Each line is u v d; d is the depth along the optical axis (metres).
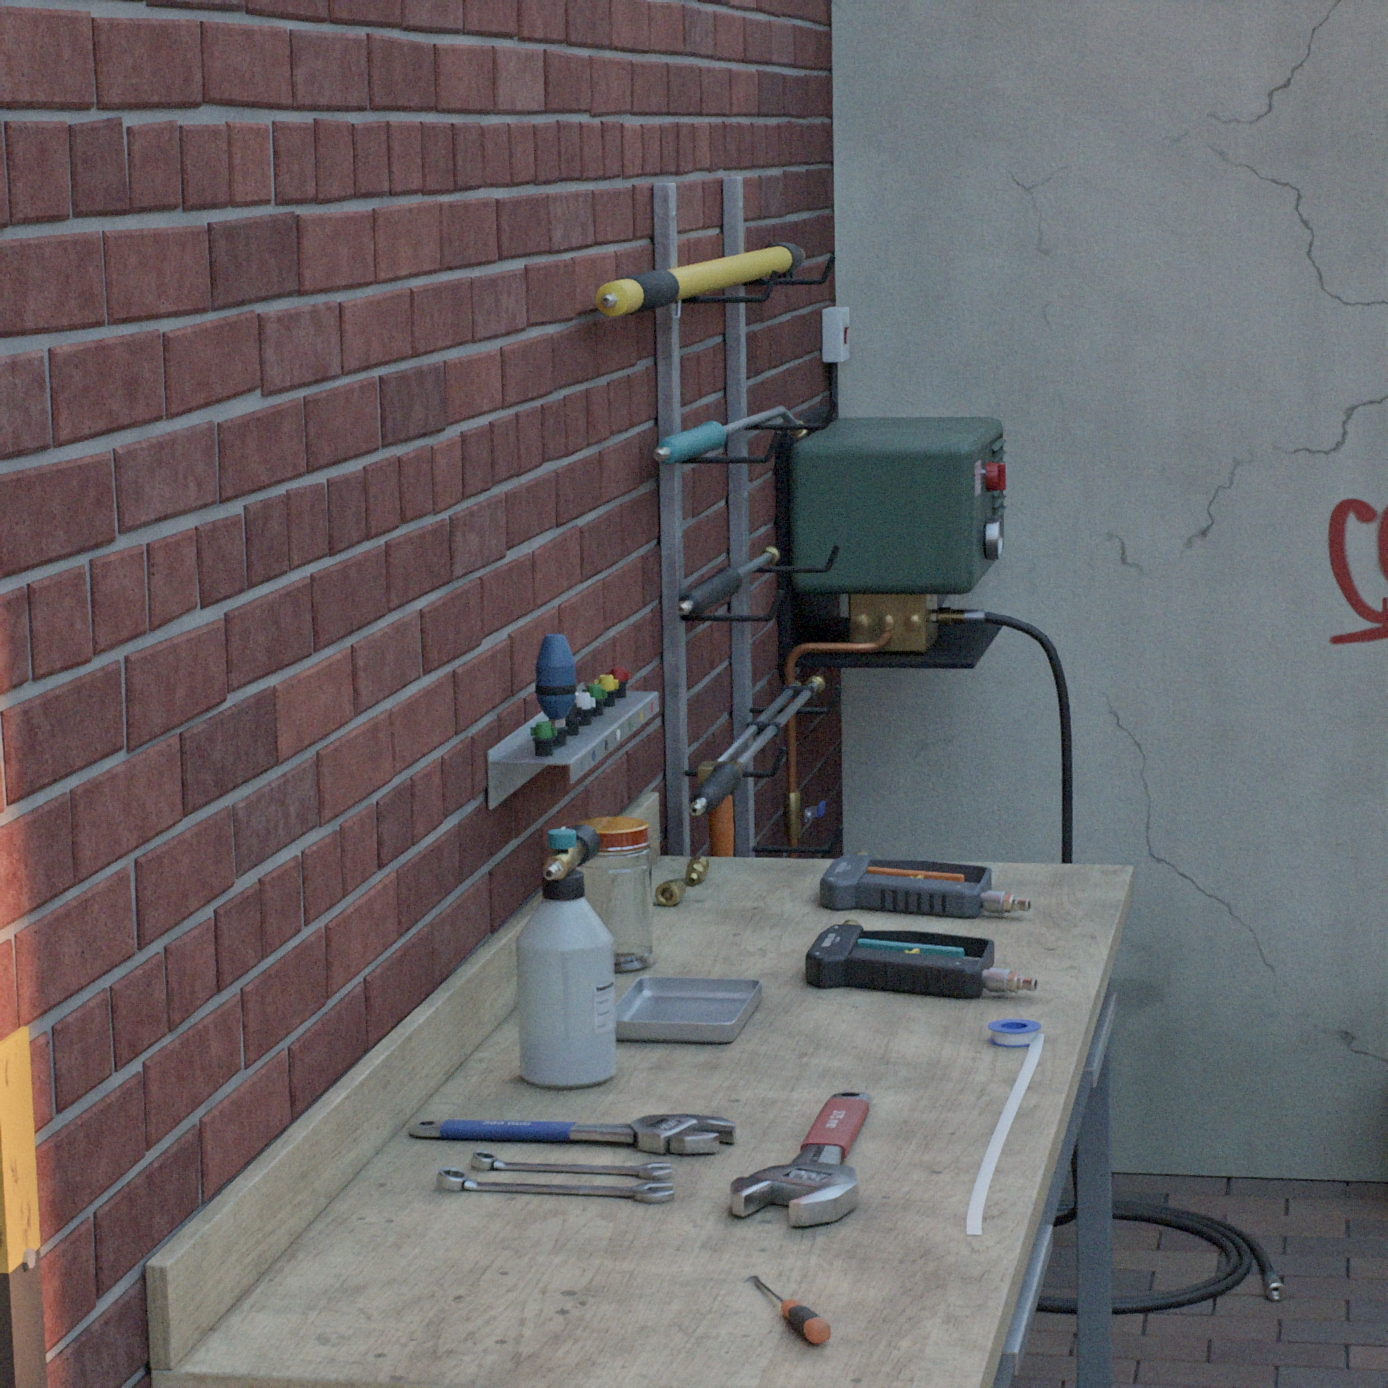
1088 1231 4.127
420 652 3.205
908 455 5.078
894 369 5.724
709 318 4.606
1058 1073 3.208
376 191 3.027
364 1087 2.954
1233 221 5.580
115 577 2.396
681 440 4.158
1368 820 5.698
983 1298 2.594
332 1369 2.472
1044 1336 5.088
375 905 3.048
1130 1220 5.618
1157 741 5.743
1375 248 5.544
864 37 5.644
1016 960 3.648
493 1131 3.023
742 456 4.271
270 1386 2.463
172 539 2.513
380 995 3.066
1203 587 5.686
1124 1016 5.831
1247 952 5.773
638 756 4.172
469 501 3.377
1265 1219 5.610
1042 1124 3.045
